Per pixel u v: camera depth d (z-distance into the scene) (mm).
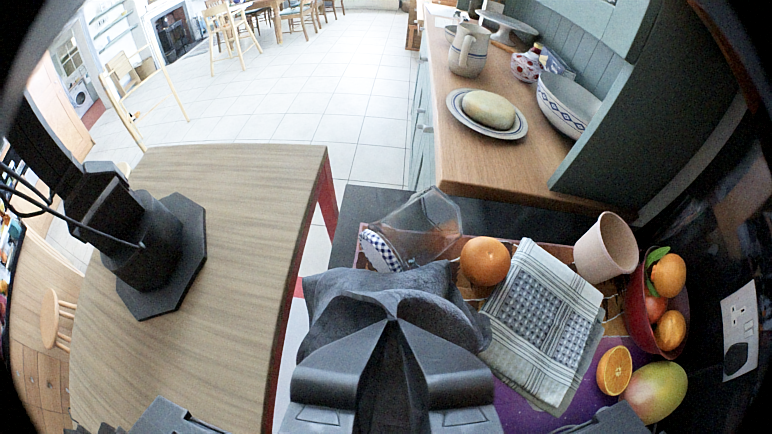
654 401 127
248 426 186
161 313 229
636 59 154
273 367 243
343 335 191
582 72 545
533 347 237
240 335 241
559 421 197
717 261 147
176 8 2436
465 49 471
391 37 2914
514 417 207
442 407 56
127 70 2152
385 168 1589
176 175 354
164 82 2420
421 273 228
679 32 80
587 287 265
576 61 562
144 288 231
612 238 299
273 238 307
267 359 231
